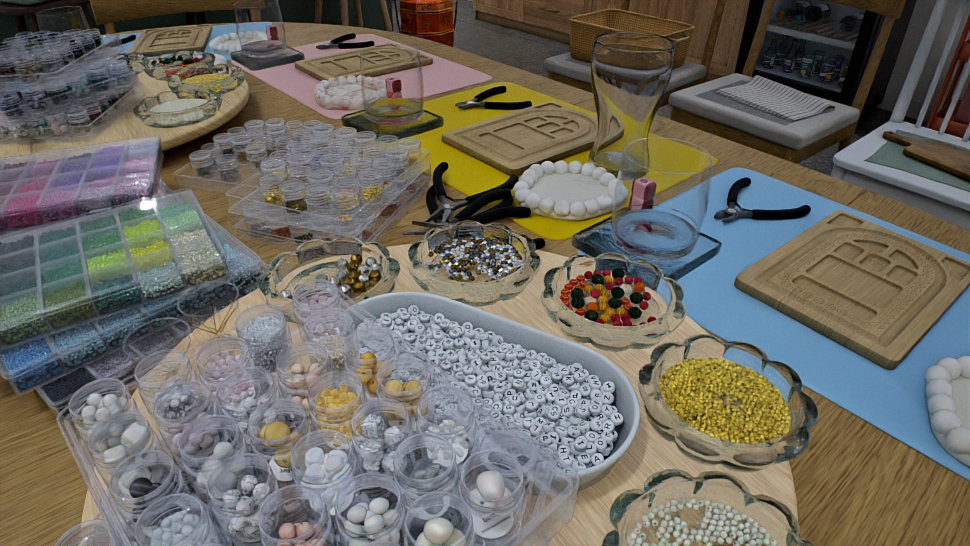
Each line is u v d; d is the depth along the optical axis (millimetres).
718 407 353
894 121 1689
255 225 590
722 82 1947
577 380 356
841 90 2760
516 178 653
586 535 296
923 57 1595
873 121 2957
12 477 359
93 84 725
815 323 474
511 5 4267
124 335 425
